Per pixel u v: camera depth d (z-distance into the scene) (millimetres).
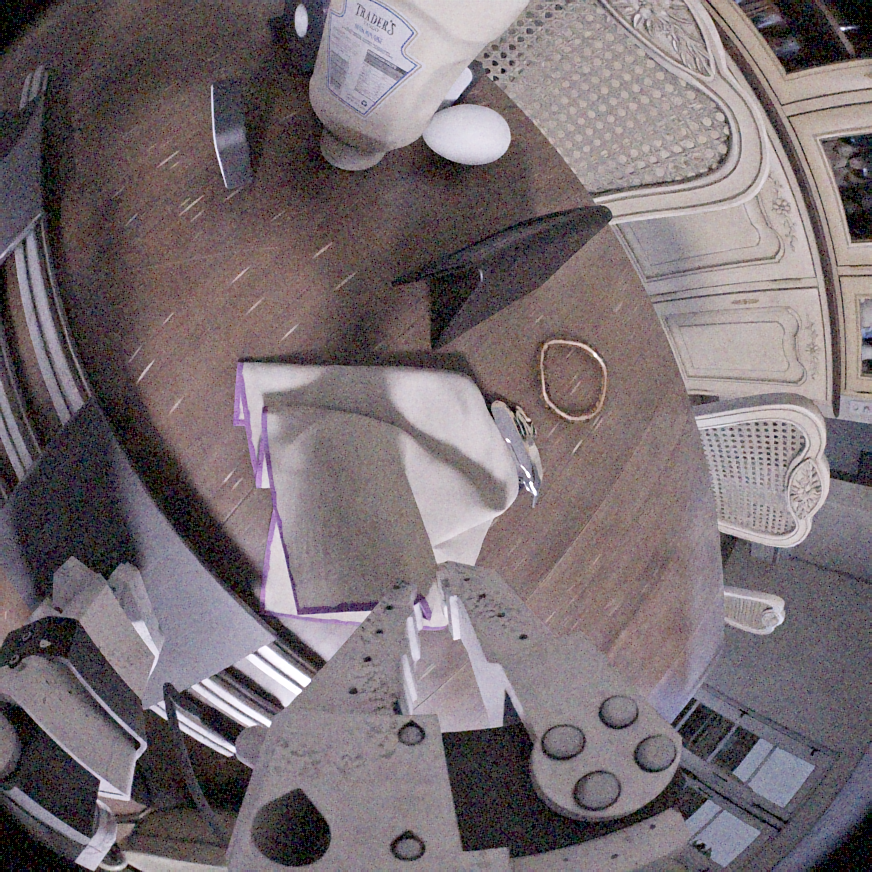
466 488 181
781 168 350
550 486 242
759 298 700
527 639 63
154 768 118
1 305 67
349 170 157
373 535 110
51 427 102
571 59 179
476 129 144
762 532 470
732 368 986
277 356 159
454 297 194
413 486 176
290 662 158
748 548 2007
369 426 152
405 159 169
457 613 87
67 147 63
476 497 181
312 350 166
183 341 137
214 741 137
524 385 221
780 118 236
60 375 91
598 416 255
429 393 183
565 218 129
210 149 119
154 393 133
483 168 190
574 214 132
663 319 1116
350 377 168
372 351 179
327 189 155
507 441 211
